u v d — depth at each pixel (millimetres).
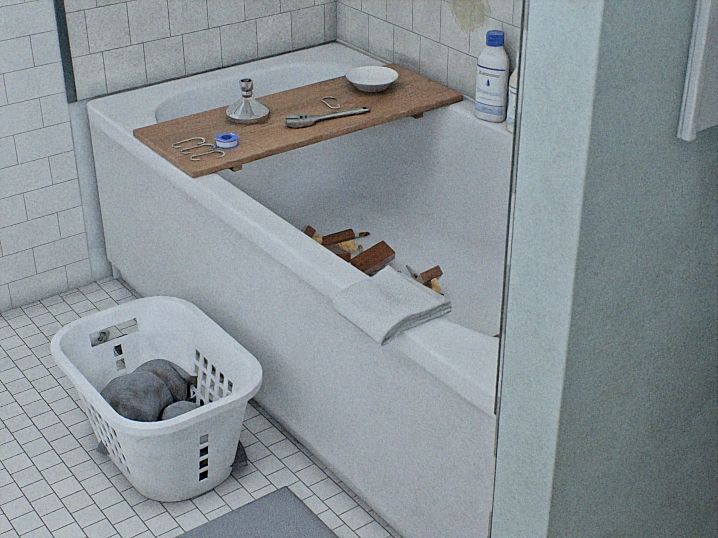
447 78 2763
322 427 2203
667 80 1351
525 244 1458
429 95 2696
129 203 2693
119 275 2976
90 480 2275
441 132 2726
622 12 1253
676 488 1792
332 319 2039
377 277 1943
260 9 2923
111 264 2976
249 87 2540
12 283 2817
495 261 2656
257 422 2437
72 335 2330
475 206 2686
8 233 2755
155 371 2375
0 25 2534
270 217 2186
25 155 2698
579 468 1593
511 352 1552
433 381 1823
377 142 2927
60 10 2596
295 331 2175
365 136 2952
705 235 1541
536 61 1340
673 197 1459
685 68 1363
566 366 1470
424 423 1885
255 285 2260
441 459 1875
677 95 1375
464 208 2719
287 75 2943
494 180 2611
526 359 1529
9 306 2839
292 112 2607
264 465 2312
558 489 1582
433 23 2744
